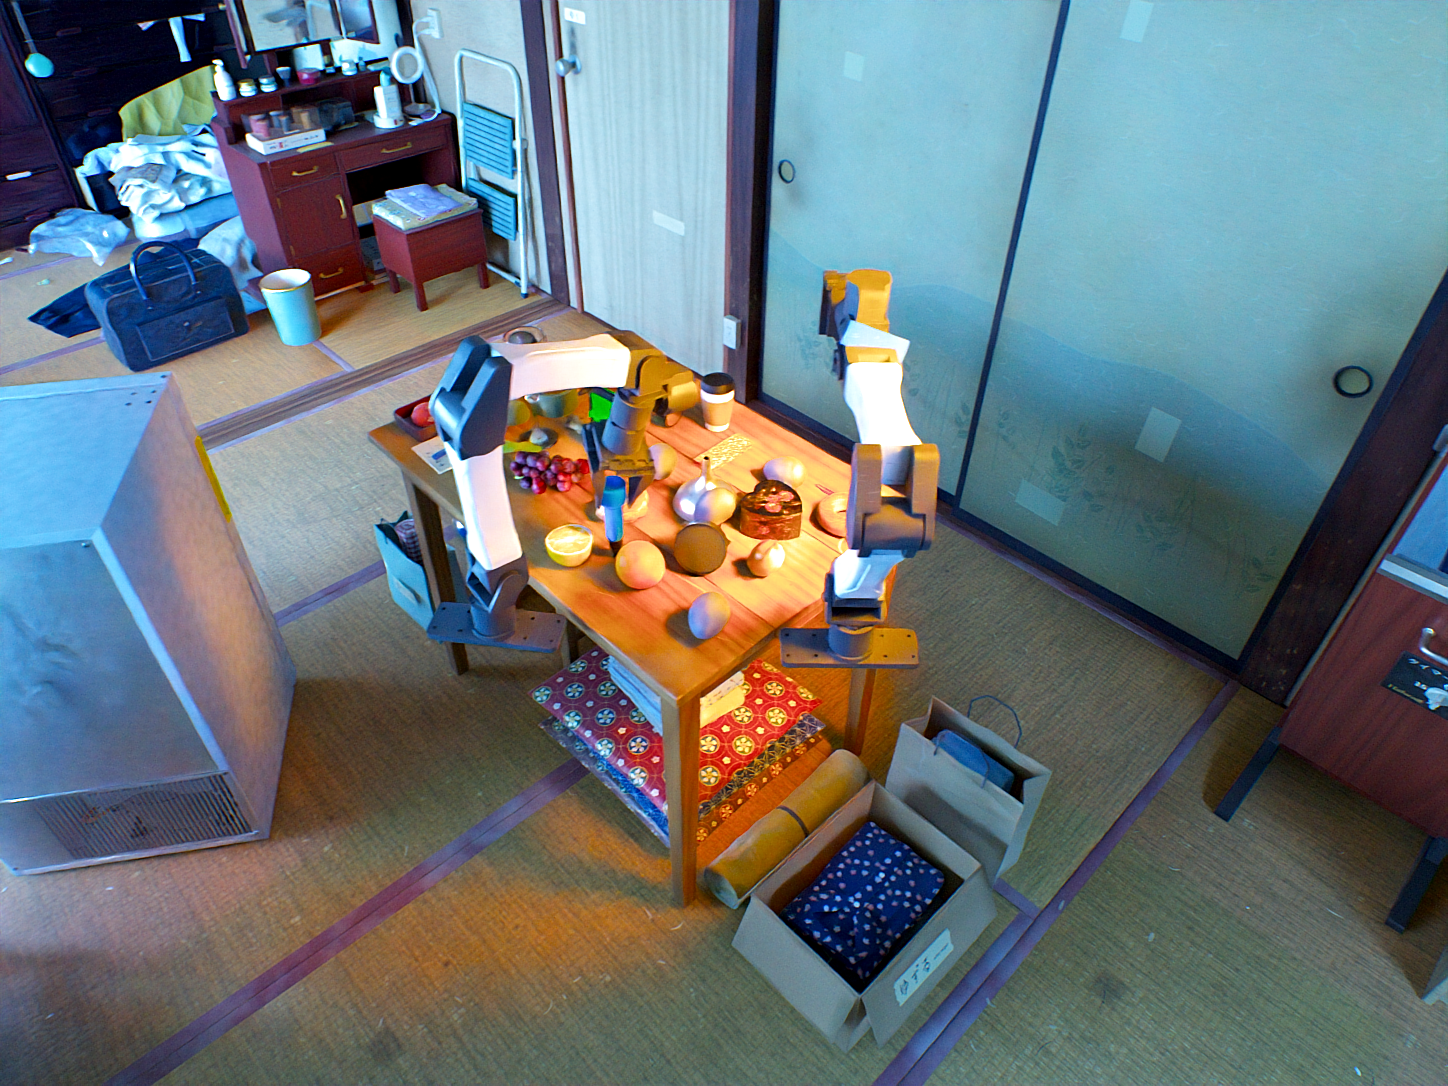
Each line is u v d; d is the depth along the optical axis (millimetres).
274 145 3354
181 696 1594
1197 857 1868
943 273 2410
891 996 1477
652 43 2758
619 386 1267
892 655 1358
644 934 1750
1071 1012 1636
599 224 3354
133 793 1734
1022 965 1701
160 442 1607
